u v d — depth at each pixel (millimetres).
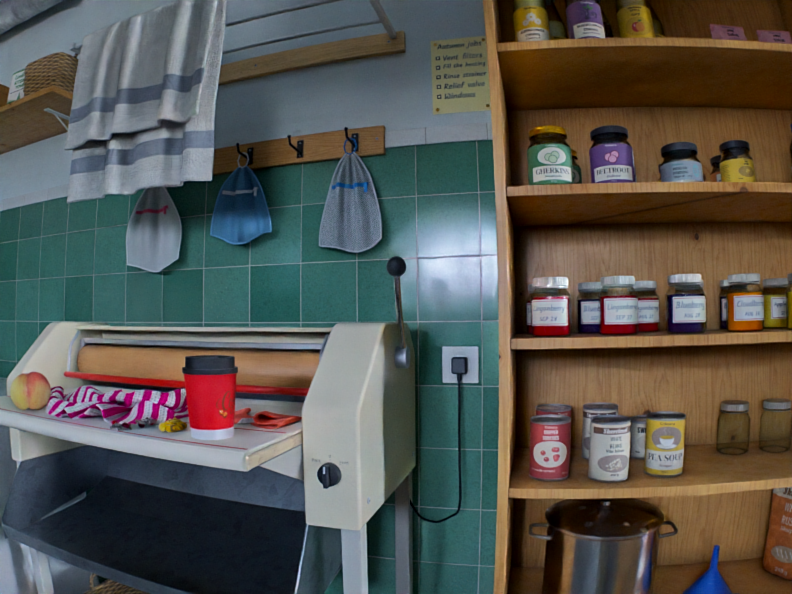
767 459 853
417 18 1274
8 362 1630
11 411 829
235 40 1417
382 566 1234
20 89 1484
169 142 1058
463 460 1197
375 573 1238
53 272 1572
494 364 1189
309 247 1319
